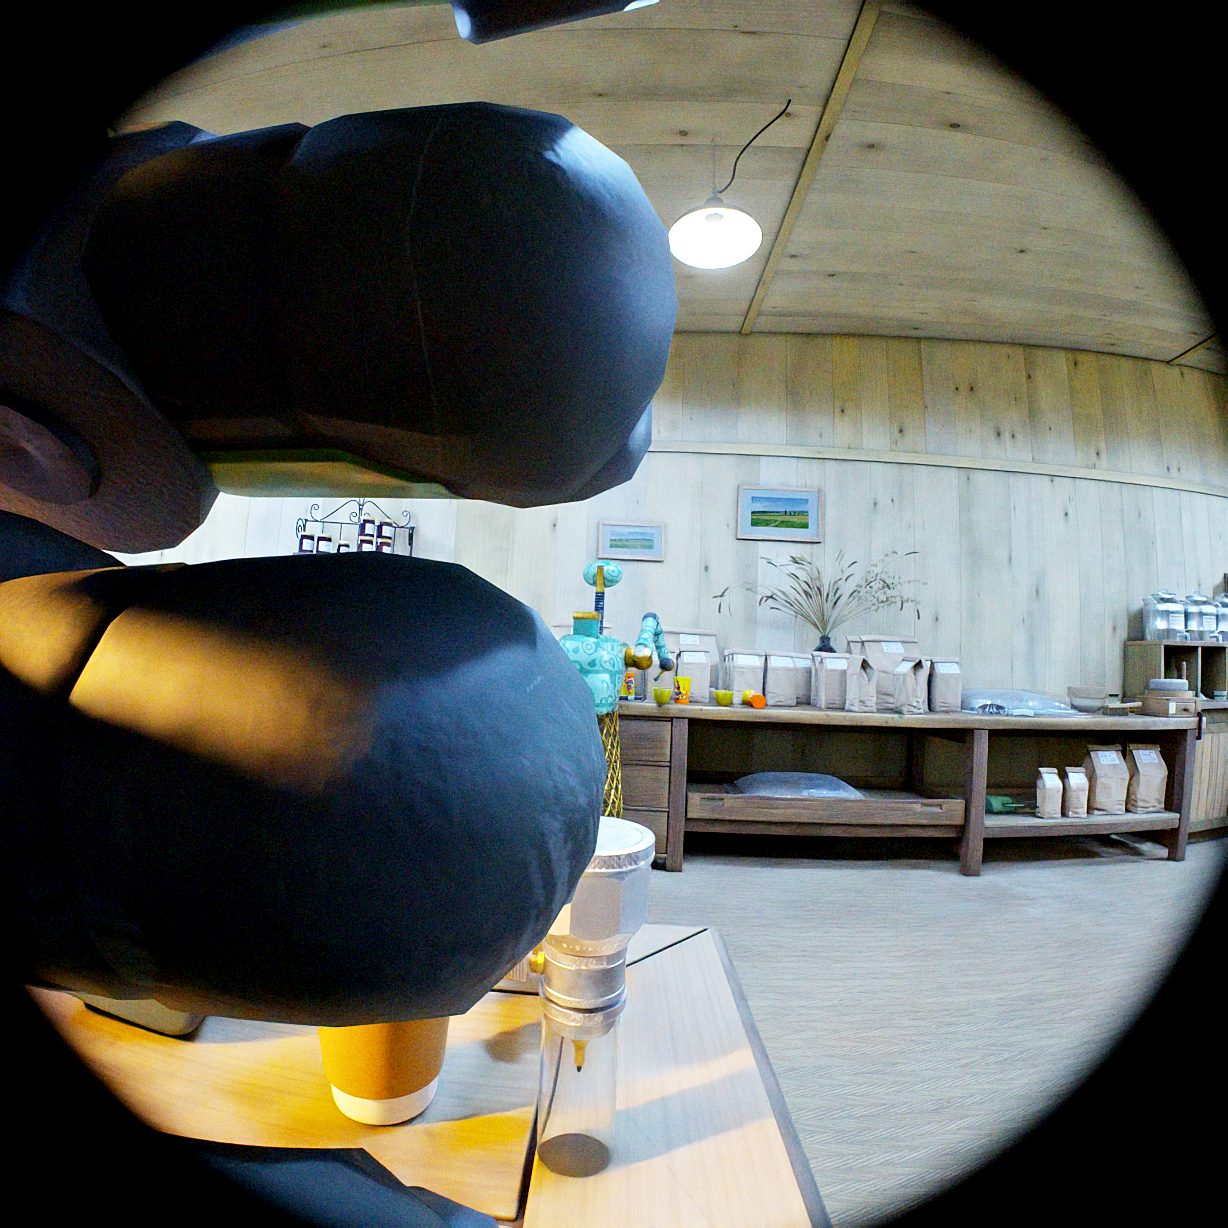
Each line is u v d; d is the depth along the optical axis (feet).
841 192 7.992
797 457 11.838
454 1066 0.838
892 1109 3.776
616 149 7.378
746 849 10.069
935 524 11.632
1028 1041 4.399
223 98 6.038
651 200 8.351
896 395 11.876
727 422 11.946
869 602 11.555
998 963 5.898
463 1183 0.611
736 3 5.198
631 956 1.228
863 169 7.508
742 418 11.943
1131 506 11.508
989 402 11.797
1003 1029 4.648
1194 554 11.363
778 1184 0.618
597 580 7.997
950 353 11.913
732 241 7.293
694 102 6.584
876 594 11.561
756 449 11.820
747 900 7.853
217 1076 0.734
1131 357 11.773
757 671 9.779
